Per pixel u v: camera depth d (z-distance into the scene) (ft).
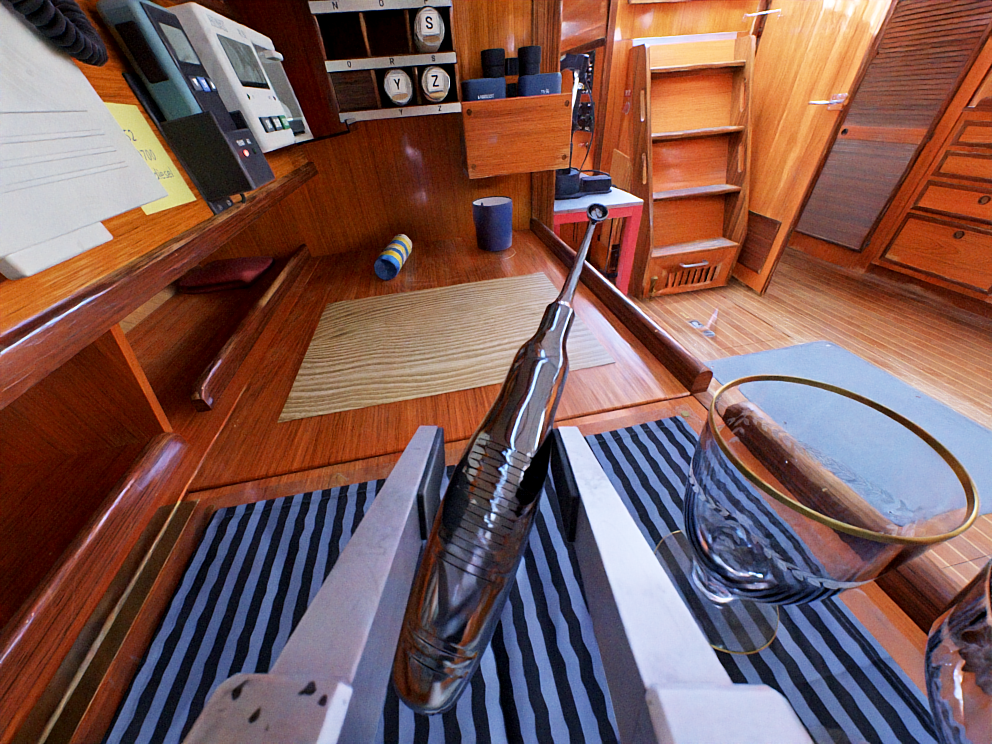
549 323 0.413
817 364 5.288
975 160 5.653
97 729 0.611
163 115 1.023
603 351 1.383
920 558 0.659
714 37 6.226
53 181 0.591
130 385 1.040
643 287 7.043
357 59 1.733
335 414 1.207
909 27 6.184
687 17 6.067
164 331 1.786
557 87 2.069
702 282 7.280
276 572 0.791
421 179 2.415
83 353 0.959
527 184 2.564
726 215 7.064
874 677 0.588
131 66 0.969
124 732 0.598
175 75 0.960
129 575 0.817
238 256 2.483
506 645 0.657
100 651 0.701
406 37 1.963
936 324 5.900
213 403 1.283
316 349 1.542
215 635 0.702
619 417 1.106
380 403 1.231
